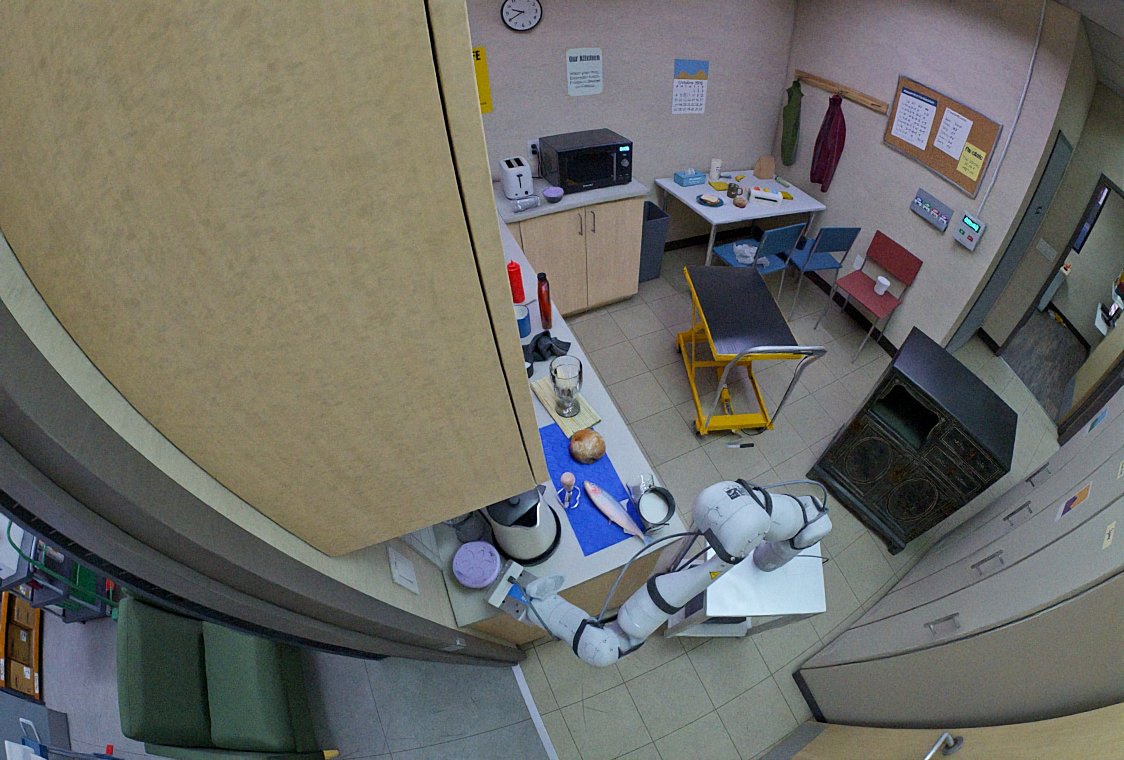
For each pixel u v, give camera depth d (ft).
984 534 3.292
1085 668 0.688
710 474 6.810
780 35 6.711
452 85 0.511
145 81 0.230
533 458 1.447
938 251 6.133
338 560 1.478
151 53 0.206
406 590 2.127
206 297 0.546
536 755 4.155
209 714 2.994
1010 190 3.932
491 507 2.664
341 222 0.599
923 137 5.232
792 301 9.701
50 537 0.845
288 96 0.398
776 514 2.090
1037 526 2.050
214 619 2.198
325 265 0.641
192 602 2.021
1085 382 5.766
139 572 0.620
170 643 3.036
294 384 0.790
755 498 1.890
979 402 3.836
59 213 0.239
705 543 3.658
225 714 2.955
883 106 5.715
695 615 3.545
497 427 1.221
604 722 4.451
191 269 0.493
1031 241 5.881
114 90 0.198
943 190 5.409
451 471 1.295
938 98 4.417
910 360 4.333
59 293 0.314
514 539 2.753
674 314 9.399
